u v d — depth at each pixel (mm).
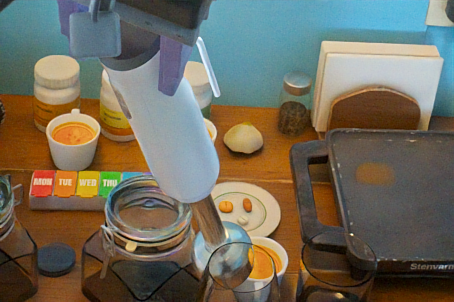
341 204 1172
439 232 1164
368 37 1378
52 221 1175
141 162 1281
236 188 1246
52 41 1347
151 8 601
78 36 524
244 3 1337
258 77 1400
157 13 603
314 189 1274
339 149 1273
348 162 1253
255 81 1404
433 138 1312
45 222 1172
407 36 1382
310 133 1371
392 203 1197
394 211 1186
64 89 1278
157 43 709
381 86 1322
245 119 1381
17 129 1308
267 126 1373
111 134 1303
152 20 614
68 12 667
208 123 1286
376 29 1372
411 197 1210
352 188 1212
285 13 1349
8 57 1356
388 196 1207
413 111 1343
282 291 1123
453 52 1401
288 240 1192
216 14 1343
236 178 1276
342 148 1275
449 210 1198
